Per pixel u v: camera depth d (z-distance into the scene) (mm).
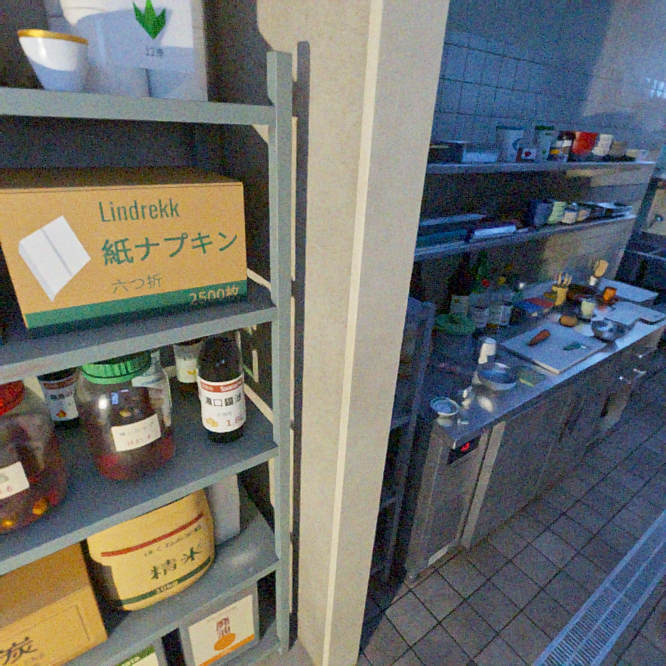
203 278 830
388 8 588
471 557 1880
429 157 1306
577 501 2200
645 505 2196
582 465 2440
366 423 947
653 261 3662
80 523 831
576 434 2028
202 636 1256
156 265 771
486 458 1571
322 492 1100
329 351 913
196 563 1134
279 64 692
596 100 2071
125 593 1048
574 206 2079
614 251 2926
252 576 1206
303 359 1019
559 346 1859
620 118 2275
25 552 771
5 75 832
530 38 1638
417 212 779
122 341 723
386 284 806
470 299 1946
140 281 766
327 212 804
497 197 1913
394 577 1779
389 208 735
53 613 916
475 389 1550
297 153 841
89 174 792
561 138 1741
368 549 1193
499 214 1827
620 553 1936
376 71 616
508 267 2046
